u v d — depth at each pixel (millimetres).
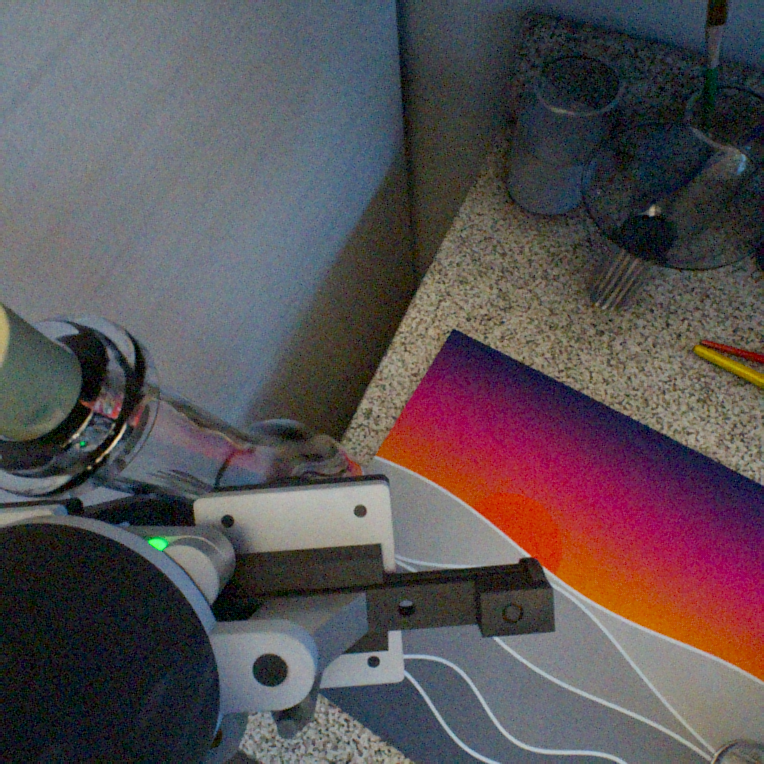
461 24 429
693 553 342
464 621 93
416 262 845
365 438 391
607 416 377
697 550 342
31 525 72
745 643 322
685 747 306
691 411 377
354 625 89
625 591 338
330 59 334
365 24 356
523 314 414
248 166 301
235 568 94
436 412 390
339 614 85
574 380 392
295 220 380
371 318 669
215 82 249
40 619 53
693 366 388
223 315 342
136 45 200
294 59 299
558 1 377
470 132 537
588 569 345
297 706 90
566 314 411
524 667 329
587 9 373
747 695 312
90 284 229
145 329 276
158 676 61
